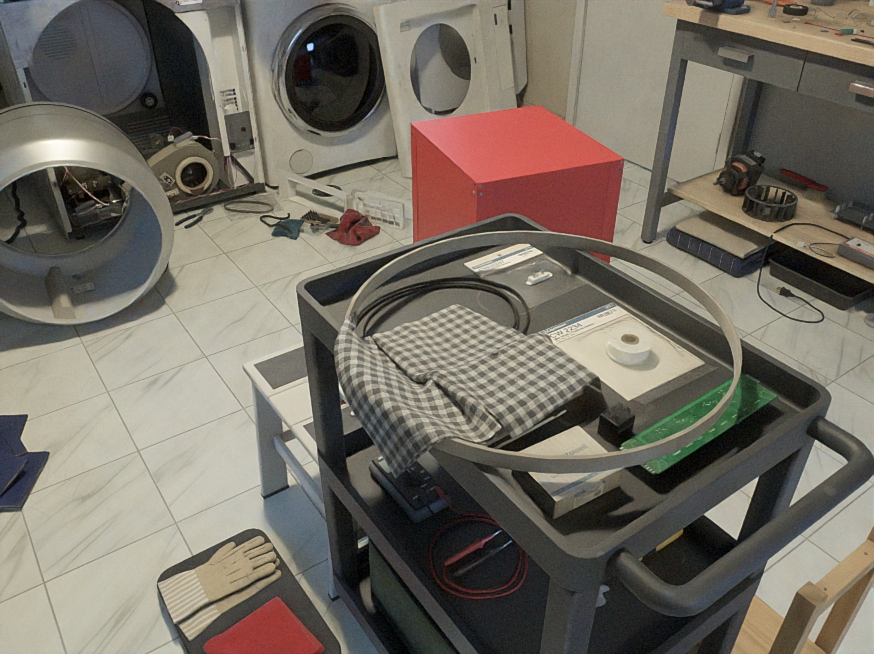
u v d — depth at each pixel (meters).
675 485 0.845
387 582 1.366
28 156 2.137
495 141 1.976
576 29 3.663
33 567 1.702
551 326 1.106
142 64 3.327
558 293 1.182
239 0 2.904
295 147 3.346
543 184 1.829
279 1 2.996
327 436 1.262
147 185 2.355
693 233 2.875
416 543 1.188
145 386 2.244
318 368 1.178
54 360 2.349
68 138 2.191
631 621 1.073
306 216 3.161
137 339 2.444
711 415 0.847
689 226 2.904
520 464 0.800
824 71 2.170
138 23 3.233
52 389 2.231
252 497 1.882
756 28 2.252
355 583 1.515
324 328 1.062
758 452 0.832
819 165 2.880
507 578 1.134
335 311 1.138
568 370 0.947
